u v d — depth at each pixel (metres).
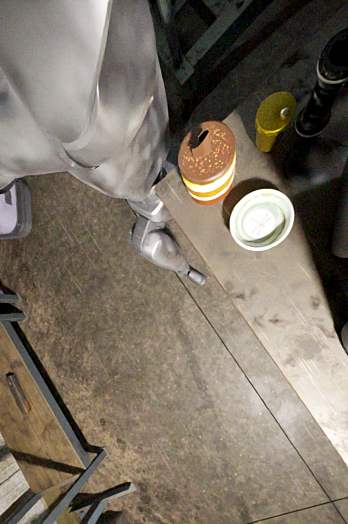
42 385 1.449
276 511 1.223
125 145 0.126
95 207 1.384
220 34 0.888
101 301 1.443
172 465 1.402
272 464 1.203
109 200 1.348
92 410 1.562
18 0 0.071
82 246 1.445
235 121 0.336
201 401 1.295
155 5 0.945
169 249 0.608
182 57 0.940
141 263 1.324
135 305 1.367
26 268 1.619
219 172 0.282
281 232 0.319
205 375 1.271
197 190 0.316
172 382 1.342
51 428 1.421
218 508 1.332
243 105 0.331
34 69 0.086
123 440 1.503
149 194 0.456
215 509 1.339
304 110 0.287
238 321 1.181
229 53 1.064
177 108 1.166
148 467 1.462
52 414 1.407
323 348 0.331
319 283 0.324
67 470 1.415
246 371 1.195
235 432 1.250
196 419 1.317
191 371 1.295
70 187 1.426
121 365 1.445
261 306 0.352
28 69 0.087
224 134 0.276
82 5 0.067
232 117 0.337
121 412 1.484
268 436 1.194
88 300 1.474
